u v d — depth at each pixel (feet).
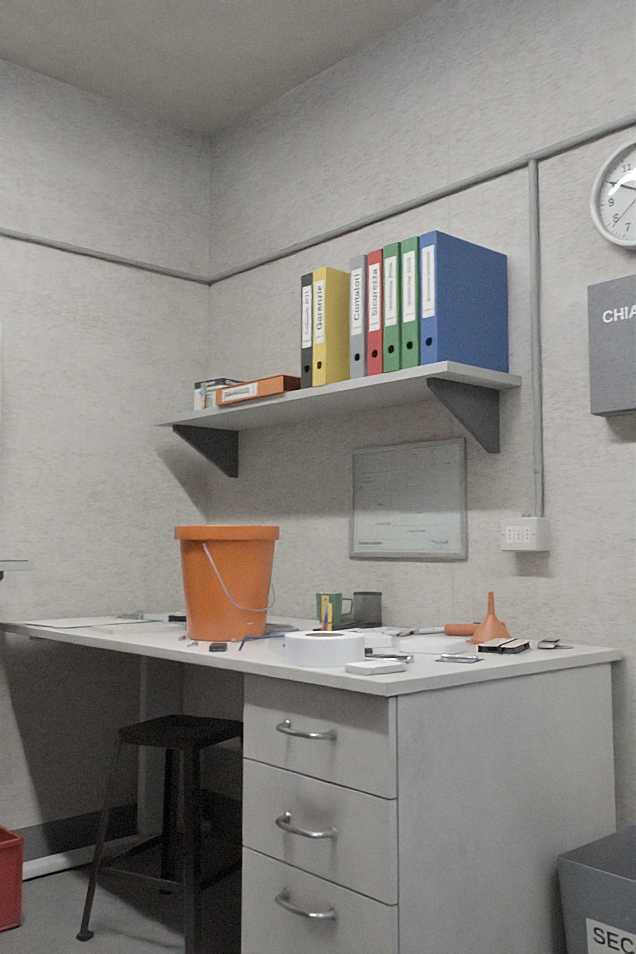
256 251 10.260
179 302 10.637
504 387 7.505
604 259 6.935
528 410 7.373
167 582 10.288
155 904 8.034
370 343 7.459
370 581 8.609
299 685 5.568
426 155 8.383
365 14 8.557
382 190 8.791
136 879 7.198
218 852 9.376
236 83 9.816
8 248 9.268
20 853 7.595
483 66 7.938
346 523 8.902
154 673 9.654
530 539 7.073
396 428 8.468
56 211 9.653
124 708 9.827
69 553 9.505
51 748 9.246
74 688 9.452
